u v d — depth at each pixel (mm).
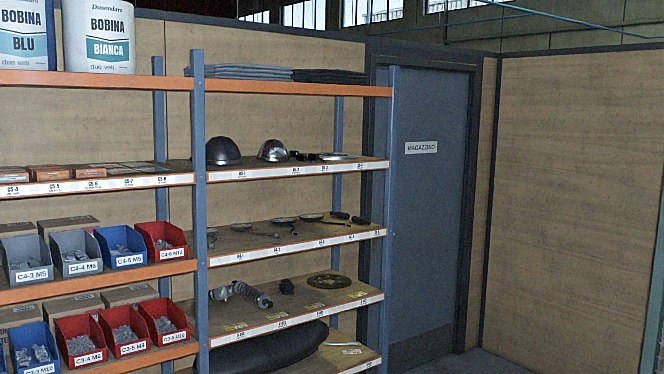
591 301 3294
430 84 3377
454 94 3530
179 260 1951
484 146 3746
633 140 3023
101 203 2217
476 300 3944
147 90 2182
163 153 2263
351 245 3106
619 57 3048
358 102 2990
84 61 1768
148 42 2243
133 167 2012
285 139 2728
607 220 3177
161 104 2229
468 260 3812
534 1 10465
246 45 2522
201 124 1912
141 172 1878
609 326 3214
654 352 1713
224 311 2323
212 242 2187
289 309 2363
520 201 3646
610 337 3214
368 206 3132
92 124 2153
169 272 1917
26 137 2014
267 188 2703
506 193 3731
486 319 3952
